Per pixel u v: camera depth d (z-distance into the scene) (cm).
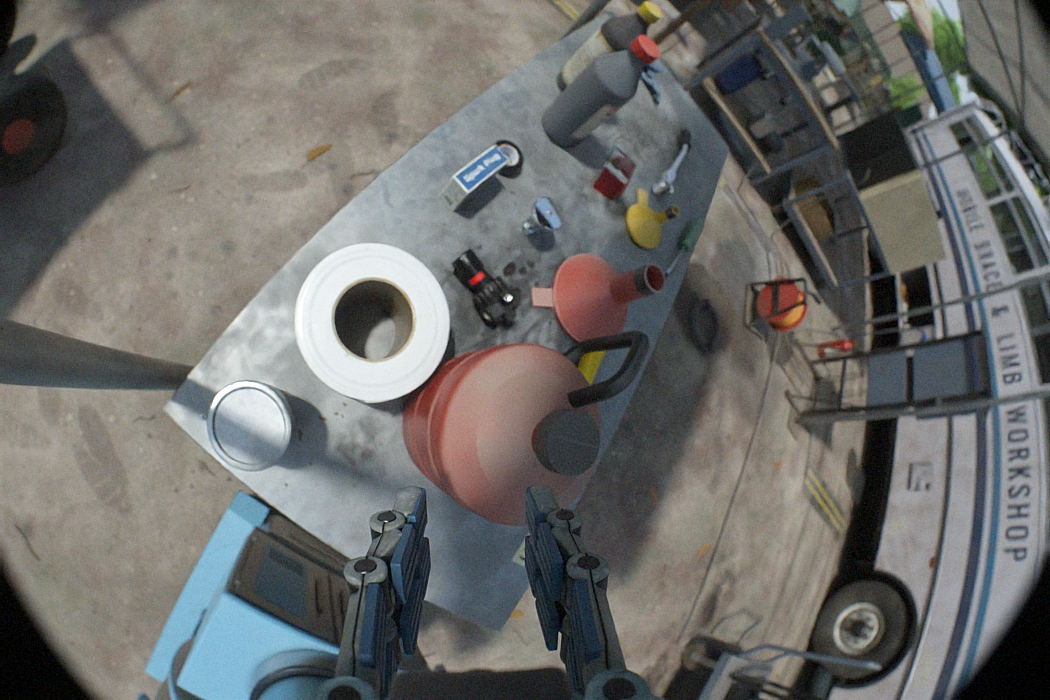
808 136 395.7
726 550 172.0
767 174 245.9
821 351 264.0
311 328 33.2
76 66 71.9
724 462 182.1
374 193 49.6
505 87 64.8
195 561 73.2
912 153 184.5
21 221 59.9
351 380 34.1
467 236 55.0
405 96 137.9
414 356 37.5
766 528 193.4
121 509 65.6
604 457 146.5
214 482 82.8
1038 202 210.9
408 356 37.2
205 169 97.5
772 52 183.8
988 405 114.0
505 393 32.4
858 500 279.9
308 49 121.5
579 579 10.8
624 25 55.9
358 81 129.5
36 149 58.7
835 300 315.1
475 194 57.1
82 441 63.7
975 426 196.7
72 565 50.4
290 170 111.9
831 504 246.7
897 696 110.7
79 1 69.8
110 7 78.7
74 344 16.0
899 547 198.8
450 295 52.0
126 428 72.6
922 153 419.0
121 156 82.3
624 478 149.0
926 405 153.4
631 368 31.9
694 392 179.6
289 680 33.5
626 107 80.7
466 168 50.2
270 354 39.5
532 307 57.7
